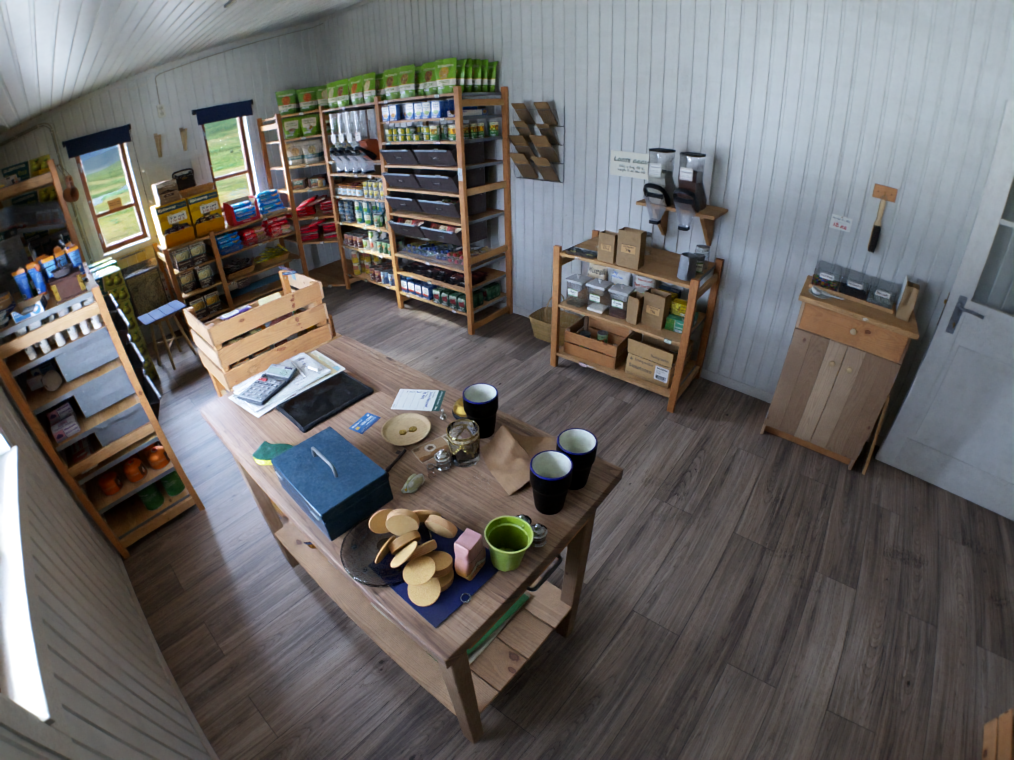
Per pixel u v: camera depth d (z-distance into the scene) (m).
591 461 1.018
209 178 3.685
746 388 2.784
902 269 1.854
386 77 2.955
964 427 1.760
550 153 2.882
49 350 1.362
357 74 3.743
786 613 1.542
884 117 1.600
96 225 3.081
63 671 0.654
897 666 1.251
